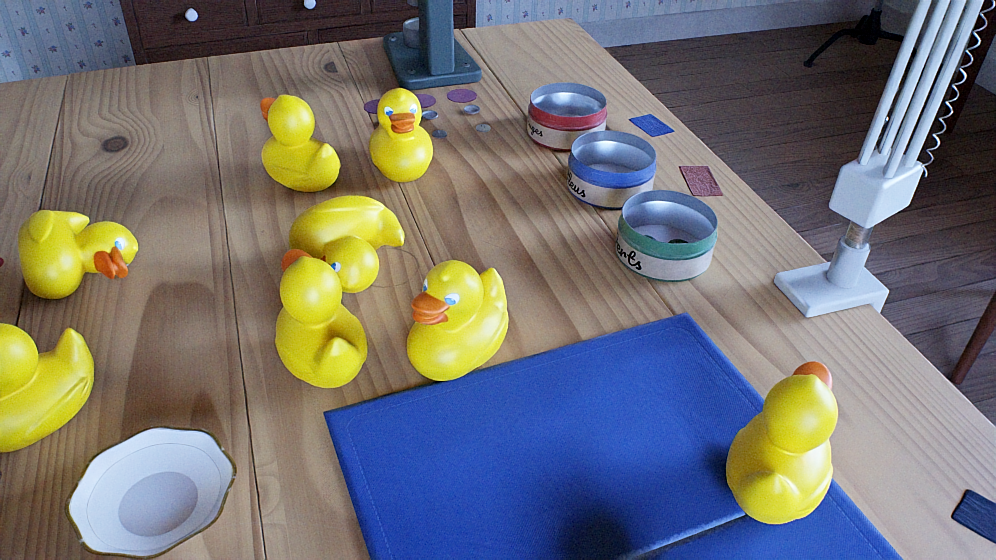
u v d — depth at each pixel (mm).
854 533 494
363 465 530
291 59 1028
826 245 2025
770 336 637
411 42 1019
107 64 2468
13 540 481
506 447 544
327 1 2297
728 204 784
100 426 552
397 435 550
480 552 481
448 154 848
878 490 522
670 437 553
